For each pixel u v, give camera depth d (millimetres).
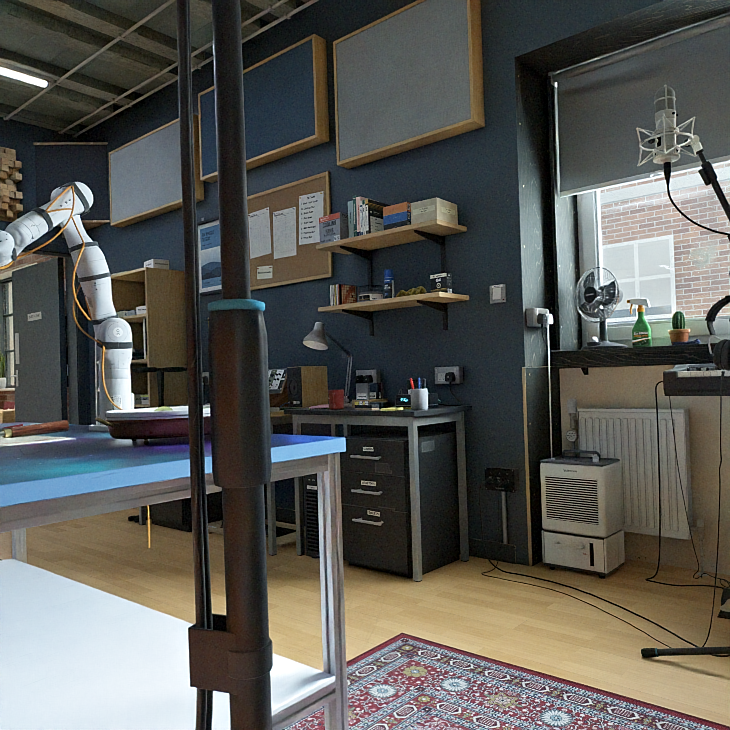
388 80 3472
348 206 3517
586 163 3182
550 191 3340
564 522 2948
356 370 3714
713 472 2889
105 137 5616
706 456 2907
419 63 3340
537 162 3241
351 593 2770
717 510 2881
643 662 2035
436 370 3348
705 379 2511
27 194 5496
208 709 404
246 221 395
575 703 1788
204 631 393
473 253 3255
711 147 2823
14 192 5325
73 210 1911
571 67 3218
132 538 3882
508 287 3131
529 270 3139
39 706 1401
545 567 3047
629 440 3034
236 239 389
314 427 3999
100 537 3934
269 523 3410
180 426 1514
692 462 2945
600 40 2962
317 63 3833
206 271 4677
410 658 2106
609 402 3185
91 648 1700
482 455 3235
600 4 2829
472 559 3216
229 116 389
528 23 3049
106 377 2020
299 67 3913
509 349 3132
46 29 4074
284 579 2994
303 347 4054
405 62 3398
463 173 3288
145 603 2729
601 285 3362
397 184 3561
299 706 1412
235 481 380
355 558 3108
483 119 3195
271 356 4250
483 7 3203
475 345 3254
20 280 6403
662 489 2942
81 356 5783
